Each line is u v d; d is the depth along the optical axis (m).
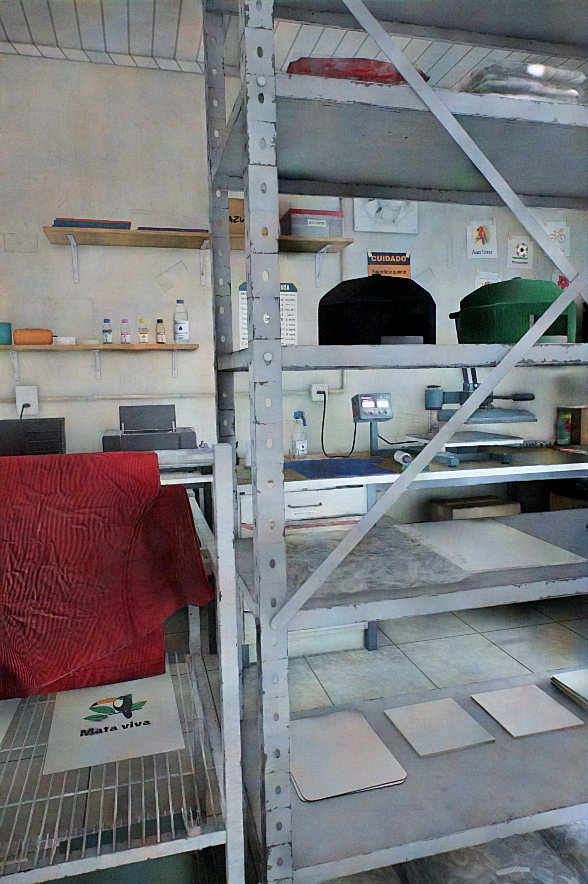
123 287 2.849
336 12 1.098
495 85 0.906
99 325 2.838
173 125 2.840
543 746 1.077
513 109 0.799
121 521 0.716
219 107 1.066
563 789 0.966
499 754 1.057
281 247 2.925
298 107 0.811
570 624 2.752
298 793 0.964
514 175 1.110
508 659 2.428
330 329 0.905
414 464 0.801
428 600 0.834
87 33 2.563
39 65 2.677
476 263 3.293
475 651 2.504
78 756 0.944
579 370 3.519
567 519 1.241
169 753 1.863
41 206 2.730
